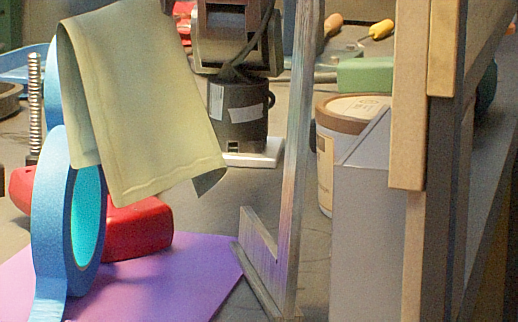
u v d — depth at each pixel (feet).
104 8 2.088
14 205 3.049
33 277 2.507
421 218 1.736
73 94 2.118
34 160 3.192
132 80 2.080
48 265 2.271
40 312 2.272
